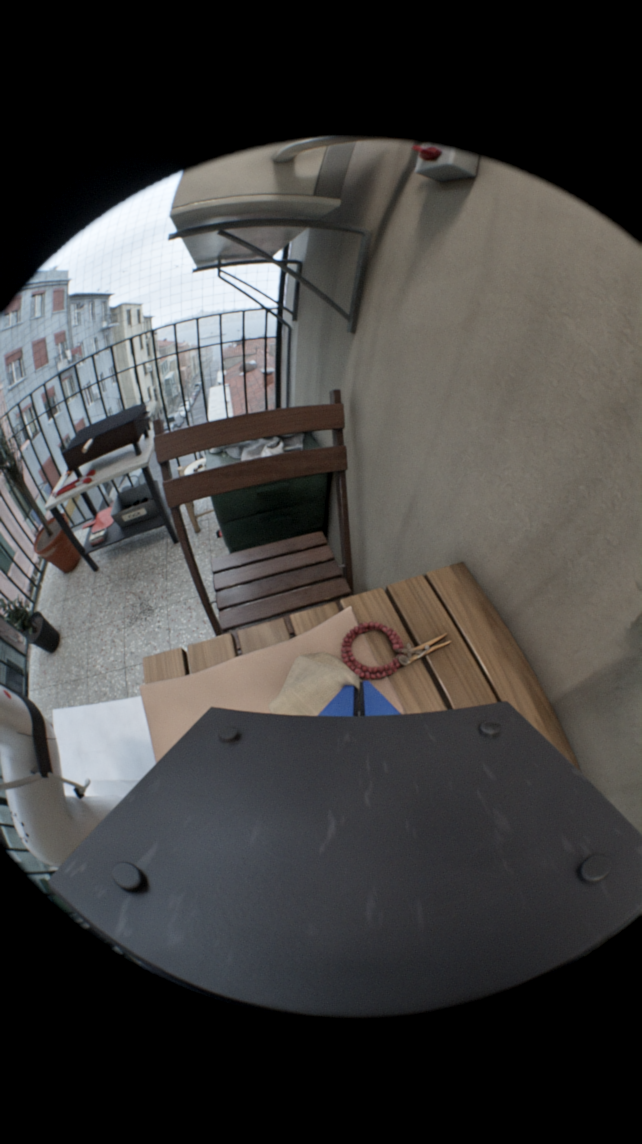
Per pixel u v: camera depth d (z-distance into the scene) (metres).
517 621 0.327
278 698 0.144
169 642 0.962
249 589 0.656
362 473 0.642
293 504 0.840
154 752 0.198
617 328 0.078
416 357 0.338
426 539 0.481
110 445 0.730
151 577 1.117
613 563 0.184
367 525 0.698
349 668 0.279
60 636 0.819
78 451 0.644
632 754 0.150
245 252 0.355
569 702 0.253
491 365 0.234
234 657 0.279
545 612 0.280
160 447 0.415
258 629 0.302
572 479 0.205
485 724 0.061
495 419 0.267
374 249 0.260
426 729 0.065
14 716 0.065
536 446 0.231
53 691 0.660
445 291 0.221
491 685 0.298
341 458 0.595
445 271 0.196
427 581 0.383
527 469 0.253
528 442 0.239
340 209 0.220
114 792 0.190
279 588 0.670
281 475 0.558
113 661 0.849
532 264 0.098
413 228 0.166
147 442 0.922
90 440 0.621
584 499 0.199
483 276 0.160
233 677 0.265
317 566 0.724
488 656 0.317
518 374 0.209
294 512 0.869
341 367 0.565
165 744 0.207
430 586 0.379
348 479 0.729
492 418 0.270
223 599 0.630
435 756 0.054
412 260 0.222
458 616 0.346
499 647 0.326
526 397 0.215
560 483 0.220
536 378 0.192
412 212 0.135
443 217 0.115
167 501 0.472
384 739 0.062
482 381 0.258
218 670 0.266
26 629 0.596
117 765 0.262
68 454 0.617
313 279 0.505
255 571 0.689
